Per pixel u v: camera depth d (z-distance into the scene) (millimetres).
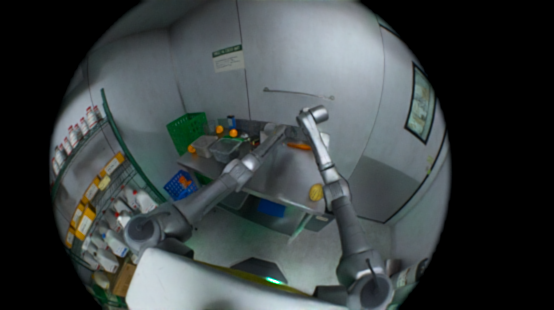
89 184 395
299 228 750
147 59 575
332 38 313
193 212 279
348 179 932
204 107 1172
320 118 420
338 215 282
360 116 569
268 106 889
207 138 905
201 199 314
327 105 665
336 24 208
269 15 340
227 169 450
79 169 295
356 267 119
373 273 76
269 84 758
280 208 1131
